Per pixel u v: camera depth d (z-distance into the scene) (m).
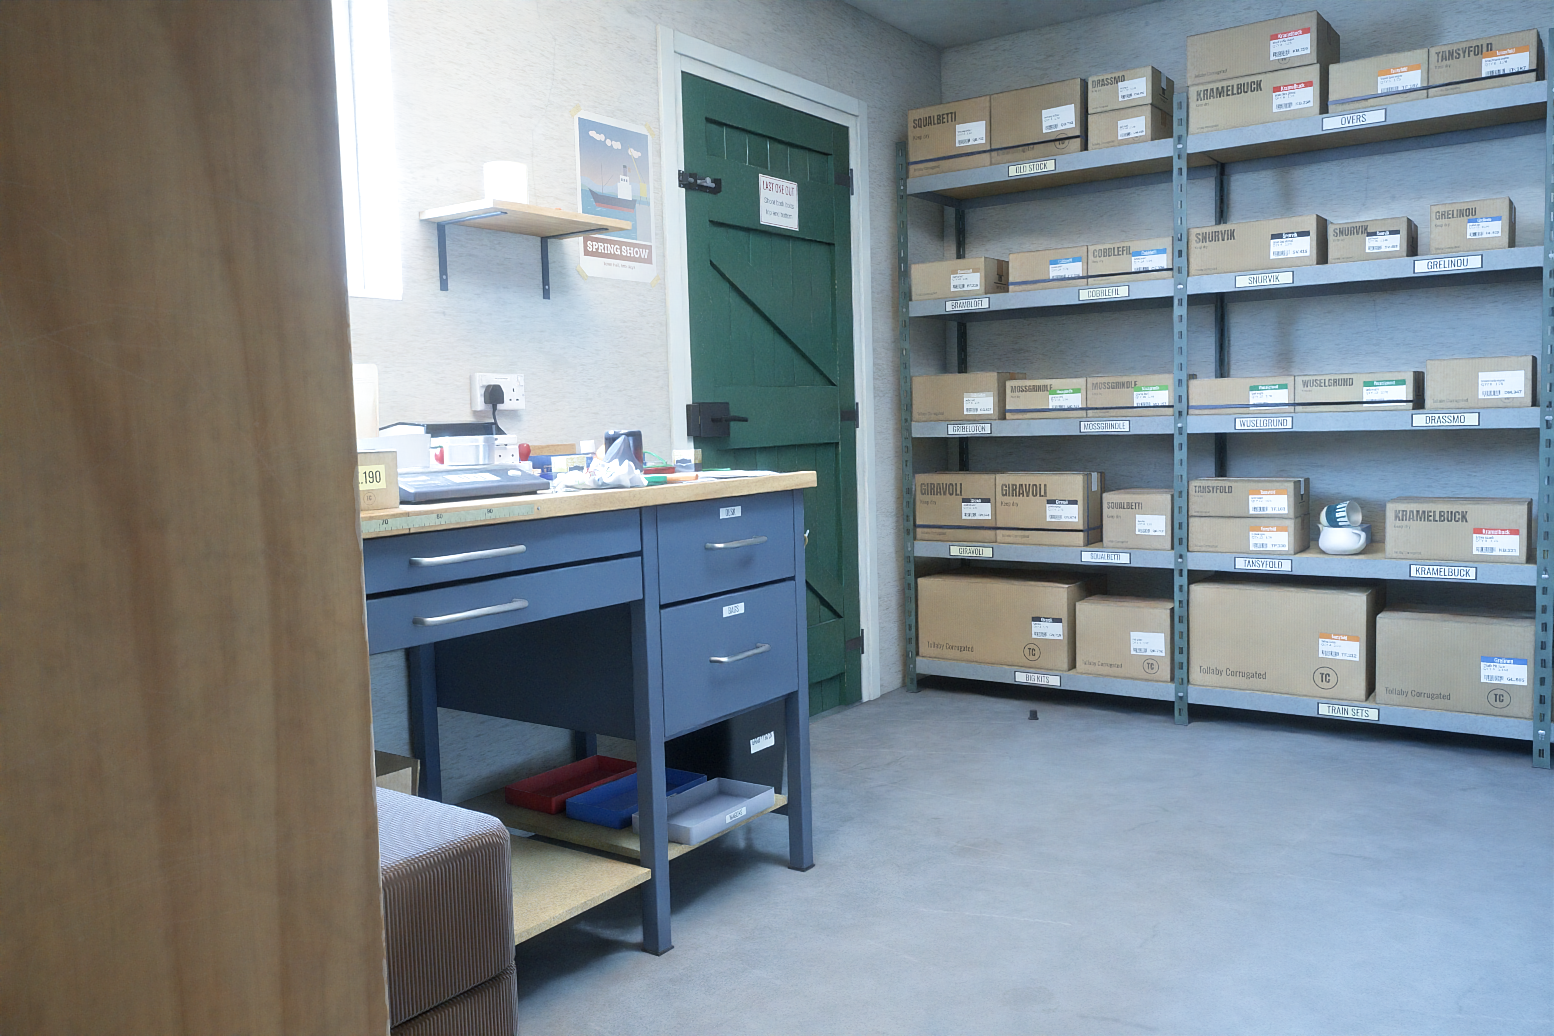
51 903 0.247
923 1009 2.091
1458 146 3.746
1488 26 3.675
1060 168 3.983
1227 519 3.782
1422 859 2.707
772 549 2.608
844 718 4.112
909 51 4.506
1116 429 3.946
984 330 4.700
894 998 2.133
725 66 3.577
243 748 0.281
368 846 0.309
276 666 0.287
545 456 2.976
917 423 4.362
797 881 2.683
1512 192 3.675
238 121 0.276
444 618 1.841
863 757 3.638
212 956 0.276
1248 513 3.747
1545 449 3.275
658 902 2.325
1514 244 3.466
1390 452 3.924
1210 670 3.854
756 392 3.769
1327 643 3.648
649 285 3.348
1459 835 2.848
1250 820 2.992
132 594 0.259
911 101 4.527
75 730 0.250
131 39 0.256
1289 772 3.371
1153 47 4.247
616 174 3.228
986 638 4.305
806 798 2.739
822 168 4.084
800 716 2.711
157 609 0.264
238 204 0.277
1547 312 3.247
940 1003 2.111
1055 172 3.994
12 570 0.240
